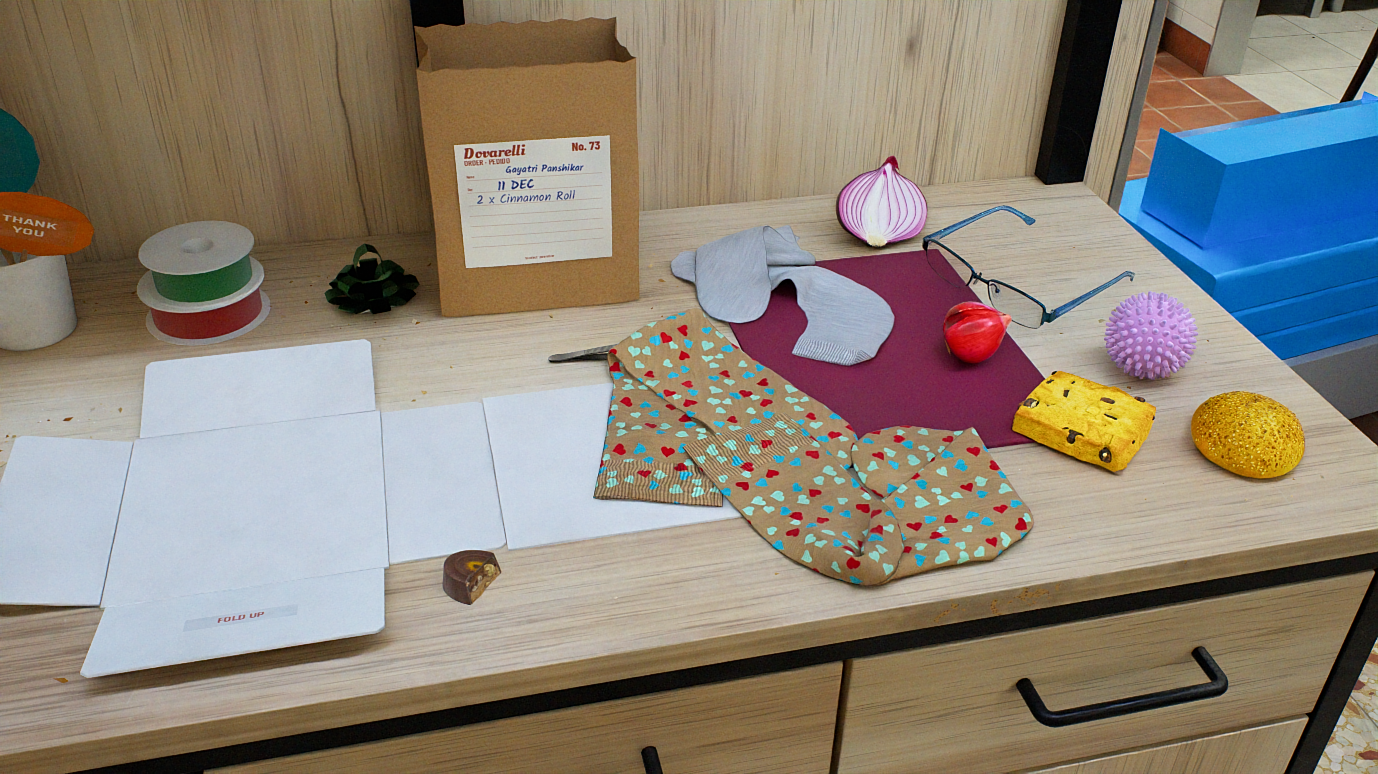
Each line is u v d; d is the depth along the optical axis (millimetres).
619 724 738
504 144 894
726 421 853
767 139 1113
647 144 1088
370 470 808
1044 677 811
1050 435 834
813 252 1065
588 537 760
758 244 1024
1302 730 923
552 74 873
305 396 866
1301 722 916
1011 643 783
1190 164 2089
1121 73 1161
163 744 643
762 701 757
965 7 1086
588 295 980
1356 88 3335
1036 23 1111
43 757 629
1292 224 2165
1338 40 4227
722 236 1086
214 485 793
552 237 942
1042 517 786
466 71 860
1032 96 1152
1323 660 877
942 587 733
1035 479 817
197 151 998
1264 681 874
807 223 1109
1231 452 814
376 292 956
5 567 710
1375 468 834
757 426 847
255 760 683
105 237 1020
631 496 786
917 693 789
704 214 1119
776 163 1129
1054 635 788
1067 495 805
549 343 940
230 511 772
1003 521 765
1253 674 866
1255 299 2097
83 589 711
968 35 1102
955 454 814
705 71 1062
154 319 939
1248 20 3841
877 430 850
